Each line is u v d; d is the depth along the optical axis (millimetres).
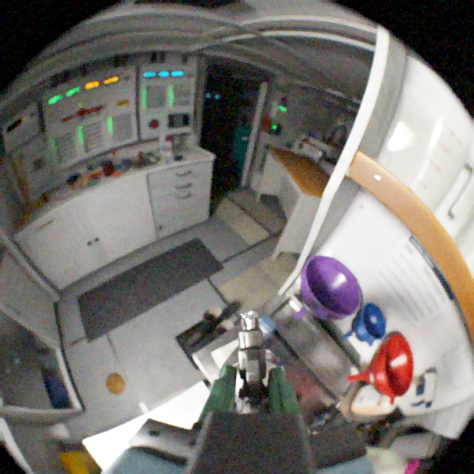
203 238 1988
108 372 1030
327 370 421
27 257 818
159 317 1388
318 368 424
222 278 1706
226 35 385
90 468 363
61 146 742
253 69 1154
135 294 1469
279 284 1751
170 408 388
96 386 932
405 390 183
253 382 105
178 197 1580
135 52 488
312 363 433
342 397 357
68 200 883
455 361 107
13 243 626
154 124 1141
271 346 460
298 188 1303
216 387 99
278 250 1762
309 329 498
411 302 233
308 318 511
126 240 1533
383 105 87
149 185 1288
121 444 276
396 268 250
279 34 264
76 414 704
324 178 1504
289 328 494
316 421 304
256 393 103
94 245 1296
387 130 149
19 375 329
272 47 488
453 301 134
